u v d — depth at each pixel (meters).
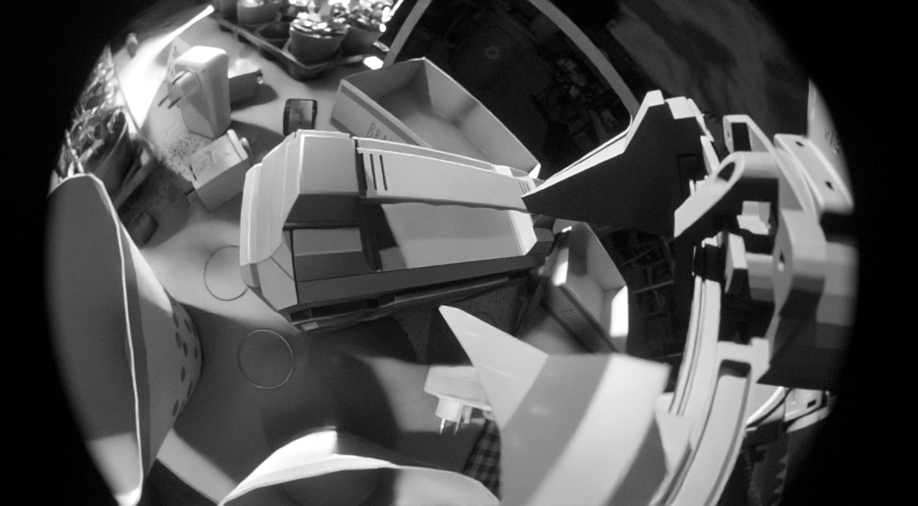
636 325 2.841
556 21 0.153
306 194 0.066
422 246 0.112
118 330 0.060
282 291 0.078
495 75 1.986
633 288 2.309
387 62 0.261
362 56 0.285
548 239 0.164
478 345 0.057
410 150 0.128
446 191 0.106
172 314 0.079
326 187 0.070
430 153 0.136
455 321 0.074
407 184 0.094
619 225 0.093
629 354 2.395
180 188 0.137
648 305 3.703
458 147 0.395
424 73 0.345
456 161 0.147
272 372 0.161
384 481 0.165
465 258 0.126
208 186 0.134
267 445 0.132
